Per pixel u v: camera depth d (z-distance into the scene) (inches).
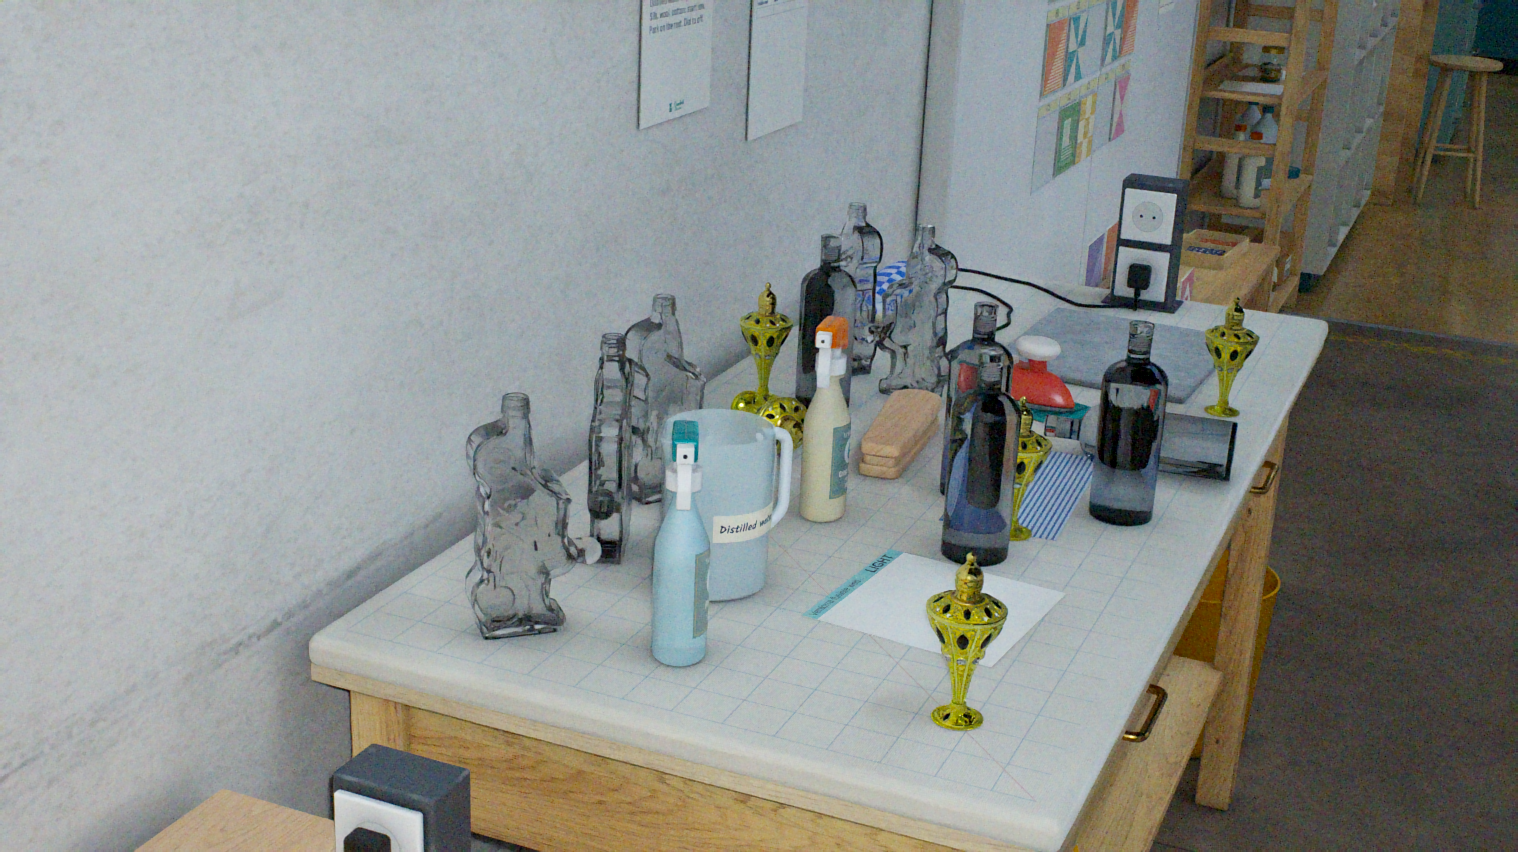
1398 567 174.27
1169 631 76.67
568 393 91.40
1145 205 120.04
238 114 64.69
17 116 55.34
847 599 76.93
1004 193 153.03
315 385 71.66
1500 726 145.06
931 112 135.75
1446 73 326.63
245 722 71.18
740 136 105.66
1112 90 184.08
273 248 67.79
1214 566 101.57
